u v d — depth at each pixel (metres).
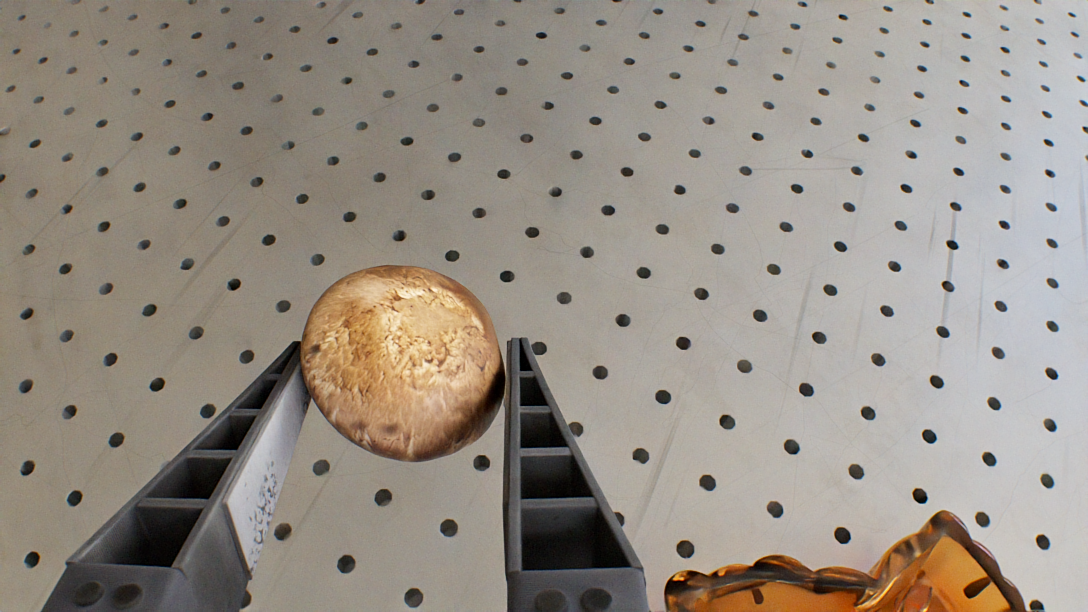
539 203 0.320
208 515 0.113
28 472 0.248
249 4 0.398
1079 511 0.246
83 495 0.239
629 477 0.252
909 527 0.243
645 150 0.340
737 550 0.238
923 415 0.268
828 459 0.257
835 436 0.262
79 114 0.346
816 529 0.243
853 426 0.265
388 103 0.353
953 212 0.327
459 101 0.355
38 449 0.248
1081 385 0.276
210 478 0.130
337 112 0.349
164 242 0.302
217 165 0.331
